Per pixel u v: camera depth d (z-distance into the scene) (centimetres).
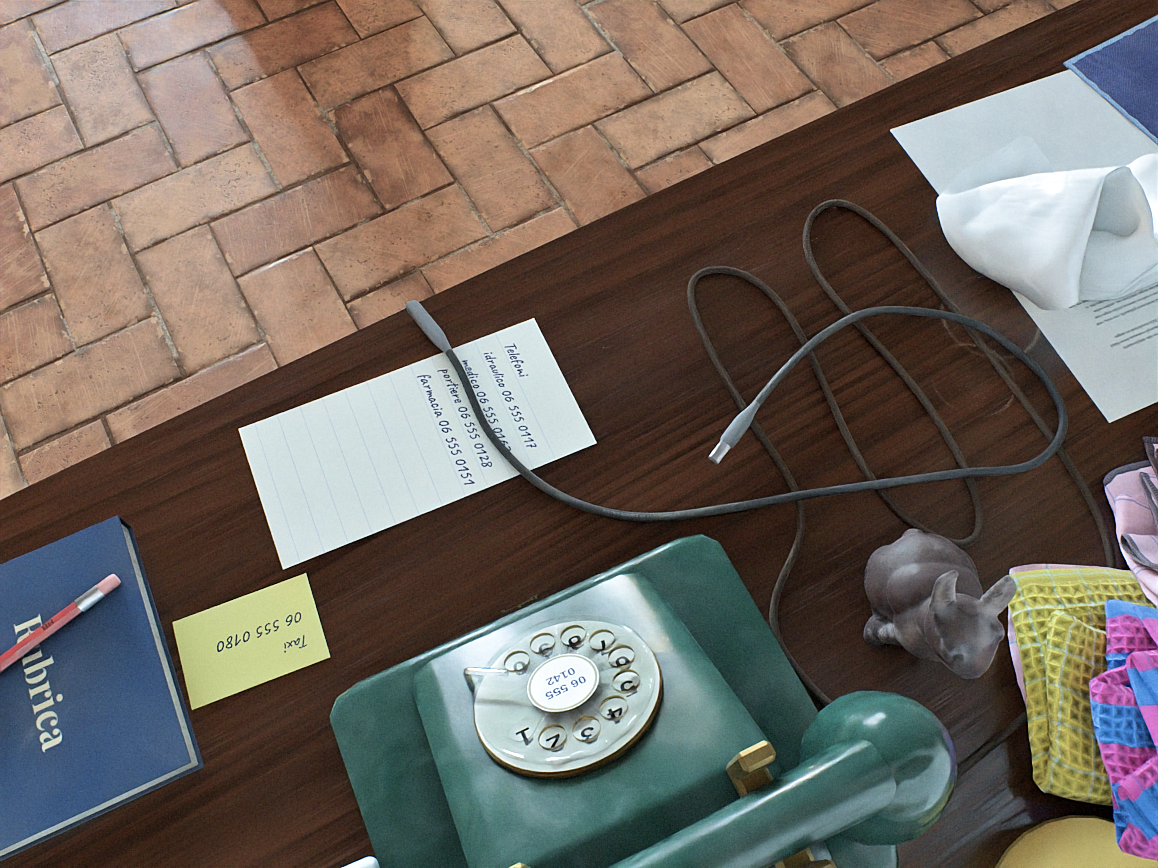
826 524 53.1
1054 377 57.3
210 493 54.0
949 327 58.8
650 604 46.6
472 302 59.7
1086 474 54.5
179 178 164.0
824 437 55.5
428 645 50.2
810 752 38.7
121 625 48.8
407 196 162.0
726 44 178.1
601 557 52.3
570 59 176.3
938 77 68.3
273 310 151.9
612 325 58.9
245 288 153.7
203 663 49.7
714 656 46.5
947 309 59.4
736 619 47.4
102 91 173.3
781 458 54.9
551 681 42.5
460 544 52.6
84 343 149.2
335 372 57.4
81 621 48.9
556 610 47.6
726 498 53.8
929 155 64.9
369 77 174.4
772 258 61.1
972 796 46.8
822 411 56.3
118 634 48.6
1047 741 46.1
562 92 172.6
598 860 36.4
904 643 46.4
